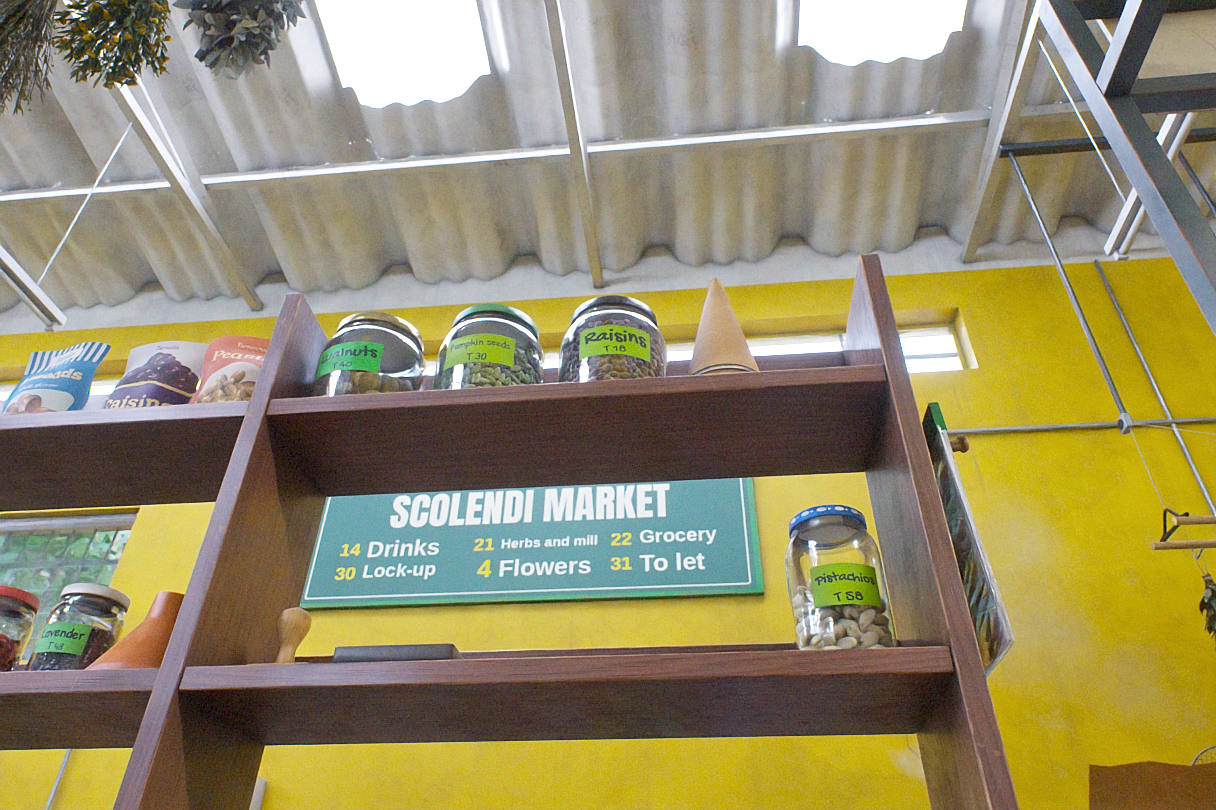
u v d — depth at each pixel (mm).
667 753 3368
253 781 859
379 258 5170
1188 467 3871
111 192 4654
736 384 879
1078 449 3987
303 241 4974
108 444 973
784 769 3286
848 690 722
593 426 933
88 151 4630
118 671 760
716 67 4185
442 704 766
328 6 4209
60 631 840
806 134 4304
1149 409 4076
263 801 3423
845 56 4133
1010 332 4443
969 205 4692
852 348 1038
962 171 4630
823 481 4030
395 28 4103
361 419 928
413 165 4496
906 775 3228
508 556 3935
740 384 879
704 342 977
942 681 701
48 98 4613
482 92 4503
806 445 958
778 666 700
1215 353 4228
